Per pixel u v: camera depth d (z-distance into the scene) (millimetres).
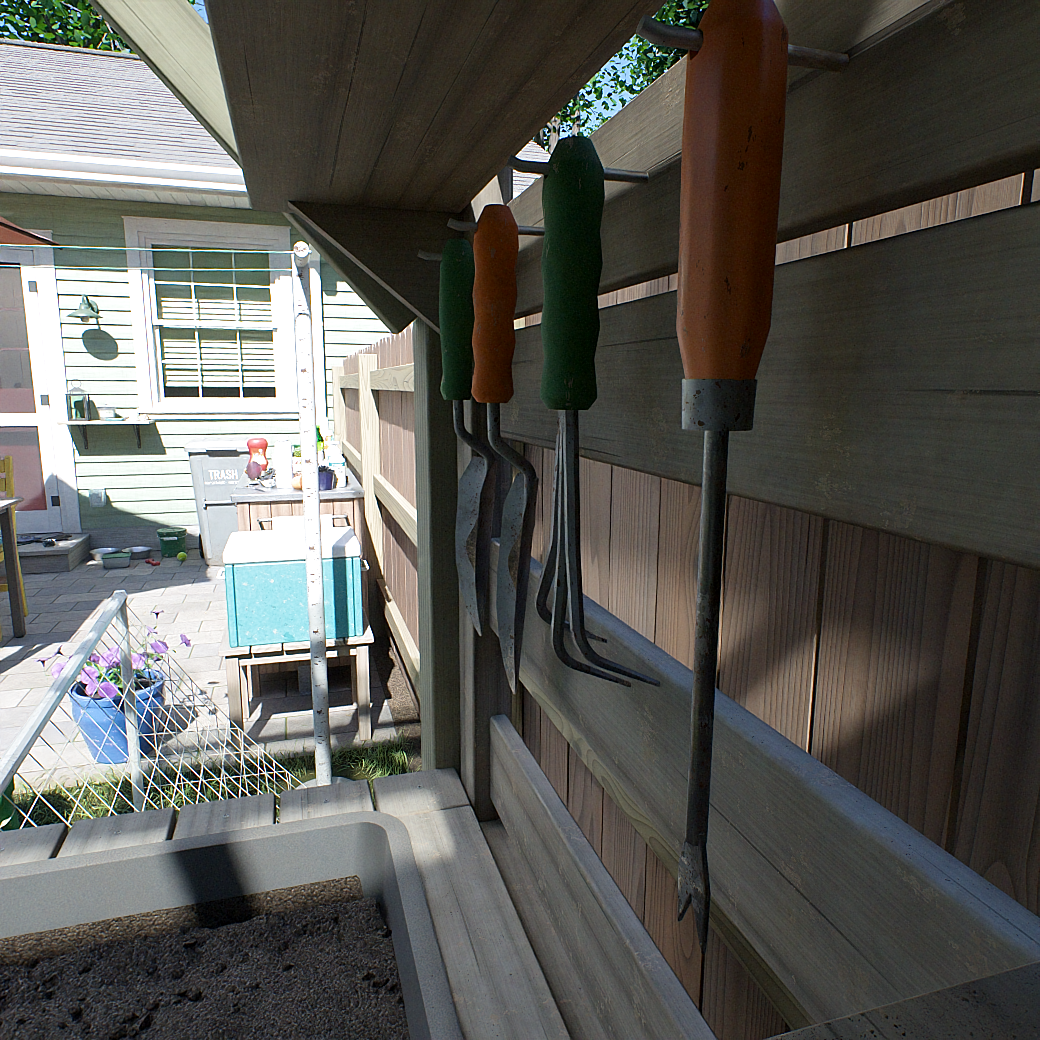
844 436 245
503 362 493
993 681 473
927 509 214
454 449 761
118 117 6052
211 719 2945
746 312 225
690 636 838
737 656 753
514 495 545
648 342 375
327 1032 545
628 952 435
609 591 1055
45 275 5381
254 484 3243
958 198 482
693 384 238
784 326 271
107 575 5148
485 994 515
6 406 5468
